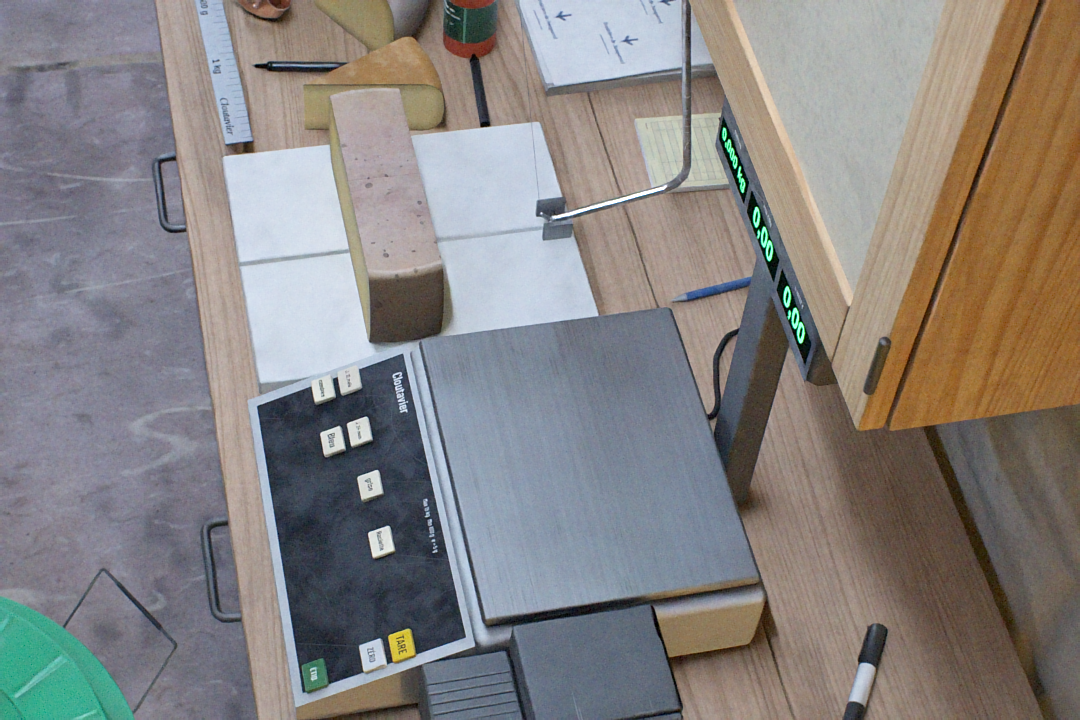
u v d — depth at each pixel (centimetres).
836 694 165.0
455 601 157.6
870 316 114.8
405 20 205.5
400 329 178.9
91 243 303.5
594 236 195.9
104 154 315.5
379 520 164.1
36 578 265.3
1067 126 99.8
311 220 190.8
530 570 157.3
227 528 272.3
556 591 156.2
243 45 209.9
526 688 149.8
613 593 156.5
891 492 178.5
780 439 181.5
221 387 181.1
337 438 169.4
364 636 158.3
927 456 181.3
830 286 121.0
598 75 208.0
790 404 184.1
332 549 163.9
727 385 164.2
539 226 192.5
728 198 200.4
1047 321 114.1
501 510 160.8
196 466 278.5
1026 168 101.9
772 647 167.6
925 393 117.5
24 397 284.2
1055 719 171.0
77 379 286.8
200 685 256.8
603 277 192.6
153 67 328.8
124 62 329.2
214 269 190.0
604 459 164.7
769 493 177.6
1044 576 169.2
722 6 135.6
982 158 101.3
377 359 173.7
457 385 168.6
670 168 201.3
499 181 195.7
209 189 196.5
